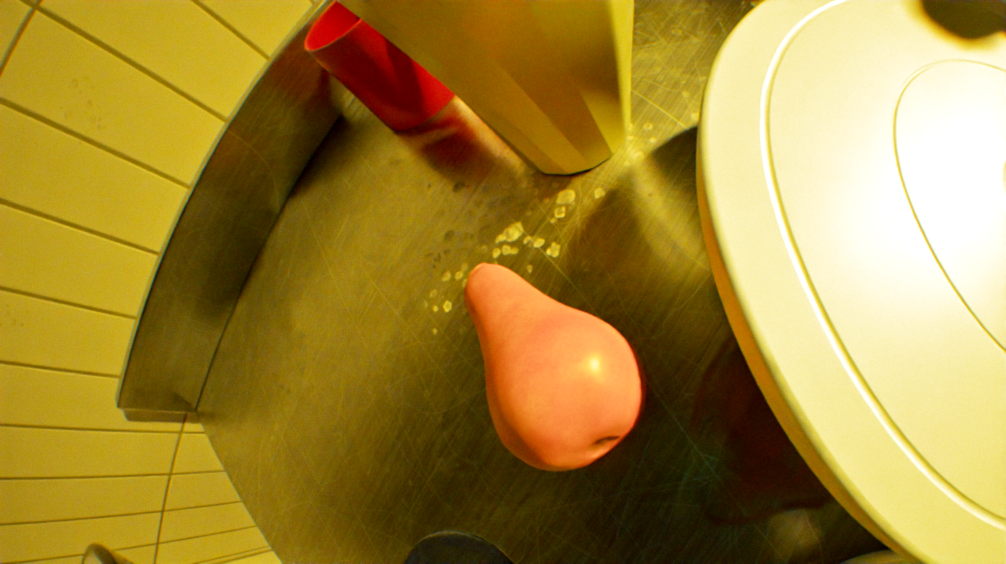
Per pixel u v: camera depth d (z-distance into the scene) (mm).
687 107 189
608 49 120
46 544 215
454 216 234
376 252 255
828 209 92
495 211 224
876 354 83
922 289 79
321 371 260
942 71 75
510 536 195
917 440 76
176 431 339
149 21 136
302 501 254
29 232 139
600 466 184
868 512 79
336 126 304
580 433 133
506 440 145
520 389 131
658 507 172
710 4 190
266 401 282
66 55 102
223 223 270
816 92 94
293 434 264
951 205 75
